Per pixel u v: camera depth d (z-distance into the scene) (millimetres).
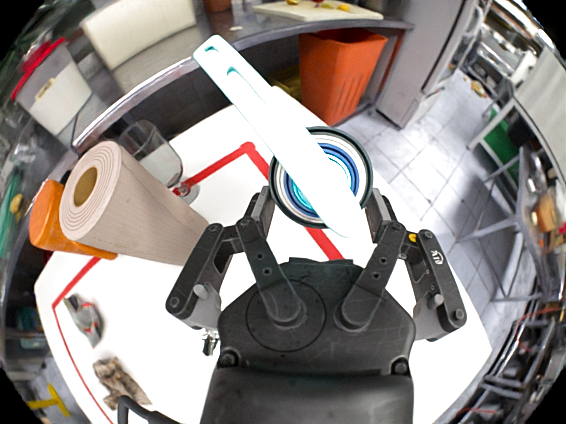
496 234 1009
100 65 450
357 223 89
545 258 343
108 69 410
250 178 376
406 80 961
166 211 190
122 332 267
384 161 1229
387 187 364
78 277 301
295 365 53
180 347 267
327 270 82
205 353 258
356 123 1352
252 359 55
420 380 225
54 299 269
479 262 950
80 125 284
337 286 76
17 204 191
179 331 278
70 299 243
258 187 368
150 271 315
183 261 267
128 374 232
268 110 81
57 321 245
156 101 865
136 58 390
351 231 90
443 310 58
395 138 1306
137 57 392
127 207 130
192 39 383
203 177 380
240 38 358
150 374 240
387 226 97
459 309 53
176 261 252
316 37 609
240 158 393
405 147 1277
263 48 998
